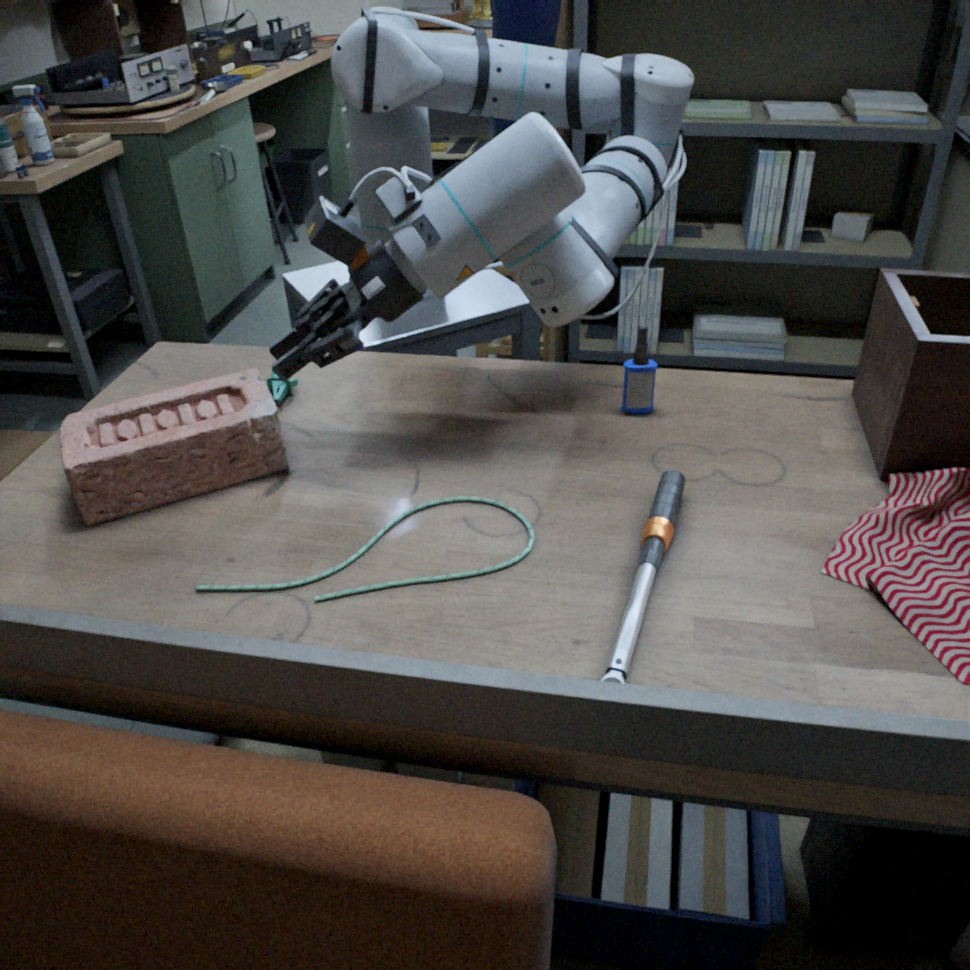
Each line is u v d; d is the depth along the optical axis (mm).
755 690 650
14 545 834
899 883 991
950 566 741
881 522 795
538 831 567
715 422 979
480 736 623
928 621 698
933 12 2187
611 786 661
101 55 2898
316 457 948
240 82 3123
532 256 916
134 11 3434
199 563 802
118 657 655
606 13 2356
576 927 1046
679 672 669
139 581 783
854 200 2520
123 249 2800
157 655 643
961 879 973
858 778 572
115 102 2725
